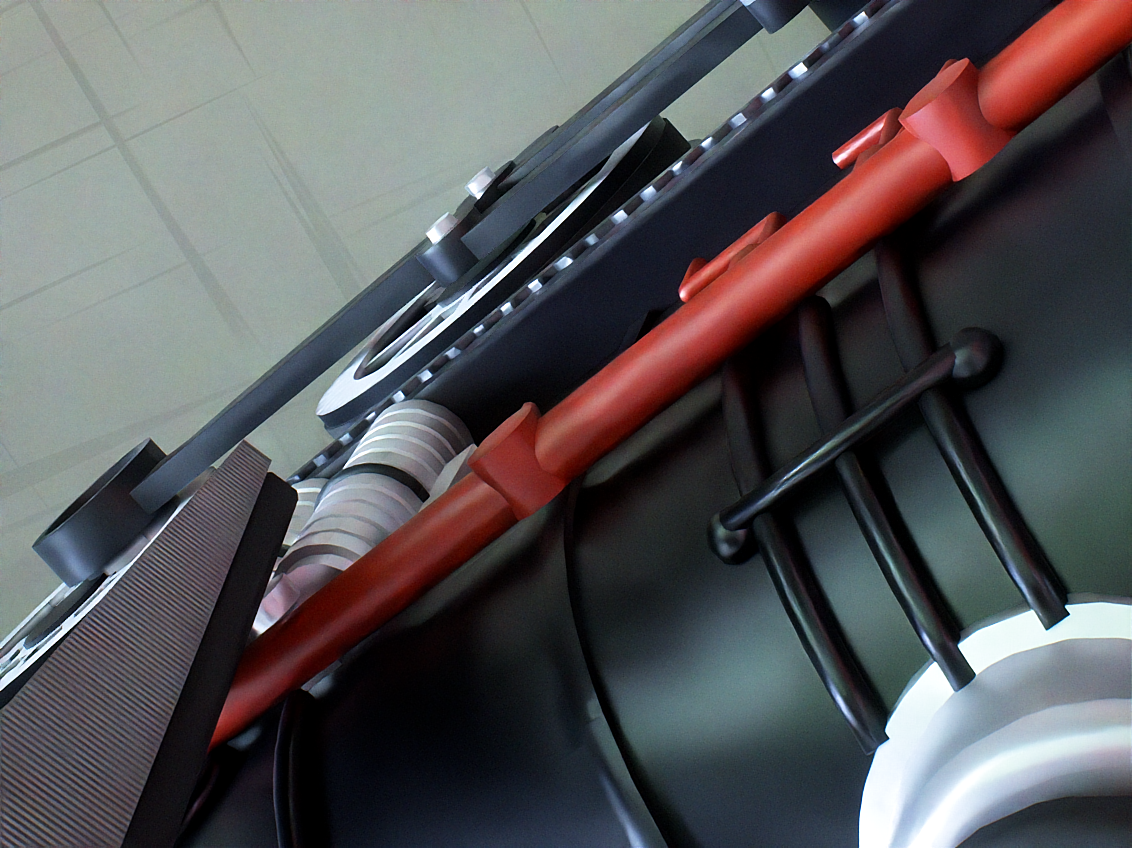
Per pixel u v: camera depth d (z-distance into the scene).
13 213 0.225
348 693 0.106
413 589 0.105
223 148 0.223
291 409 0.238
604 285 0.123
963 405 0.088
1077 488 0.085
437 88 0.222
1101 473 0.084
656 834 0.090
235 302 0.231
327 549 0.111
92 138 0.222
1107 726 0.078
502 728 0.096
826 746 0.088
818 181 0.119
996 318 0.089
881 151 0.096
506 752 0.096
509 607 0.100
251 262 0.229
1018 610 0.085
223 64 0.219
